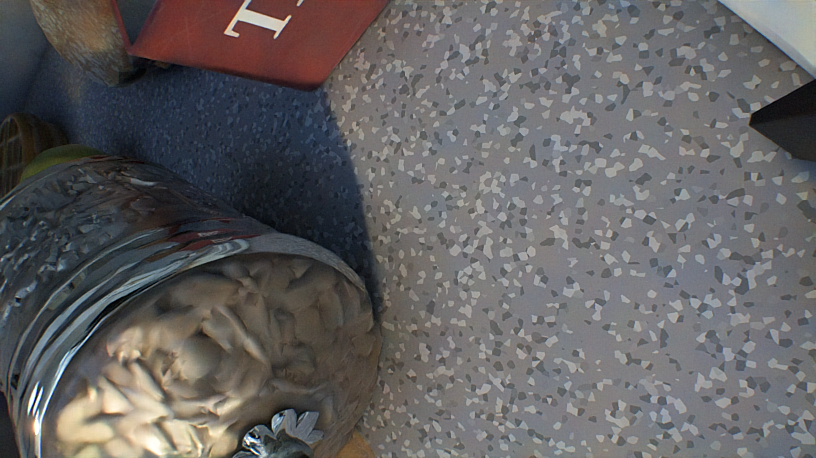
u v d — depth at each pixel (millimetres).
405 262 172
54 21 243
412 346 170
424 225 167
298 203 205
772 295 108
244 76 174
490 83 154
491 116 153
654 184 125
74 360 98
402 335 172
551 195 142
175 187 168
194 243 117
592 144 135
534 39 145
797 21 96
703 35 117
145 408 104
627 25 128
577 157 137
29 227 140
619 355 129
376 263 179
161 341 105
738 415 110
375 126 181
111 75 248
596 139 134
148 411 104
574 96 138
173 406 107
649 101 126
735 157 113
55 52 437
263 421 120
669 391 121
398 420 173
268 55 170
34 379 96
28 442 96
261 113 221
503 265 150
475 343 155
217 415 112
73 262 121
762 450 106
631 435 126
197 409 109
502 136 151
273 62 174
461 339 158
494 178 152
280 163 212
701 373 116
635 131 128
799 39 96
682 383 119
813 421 100
